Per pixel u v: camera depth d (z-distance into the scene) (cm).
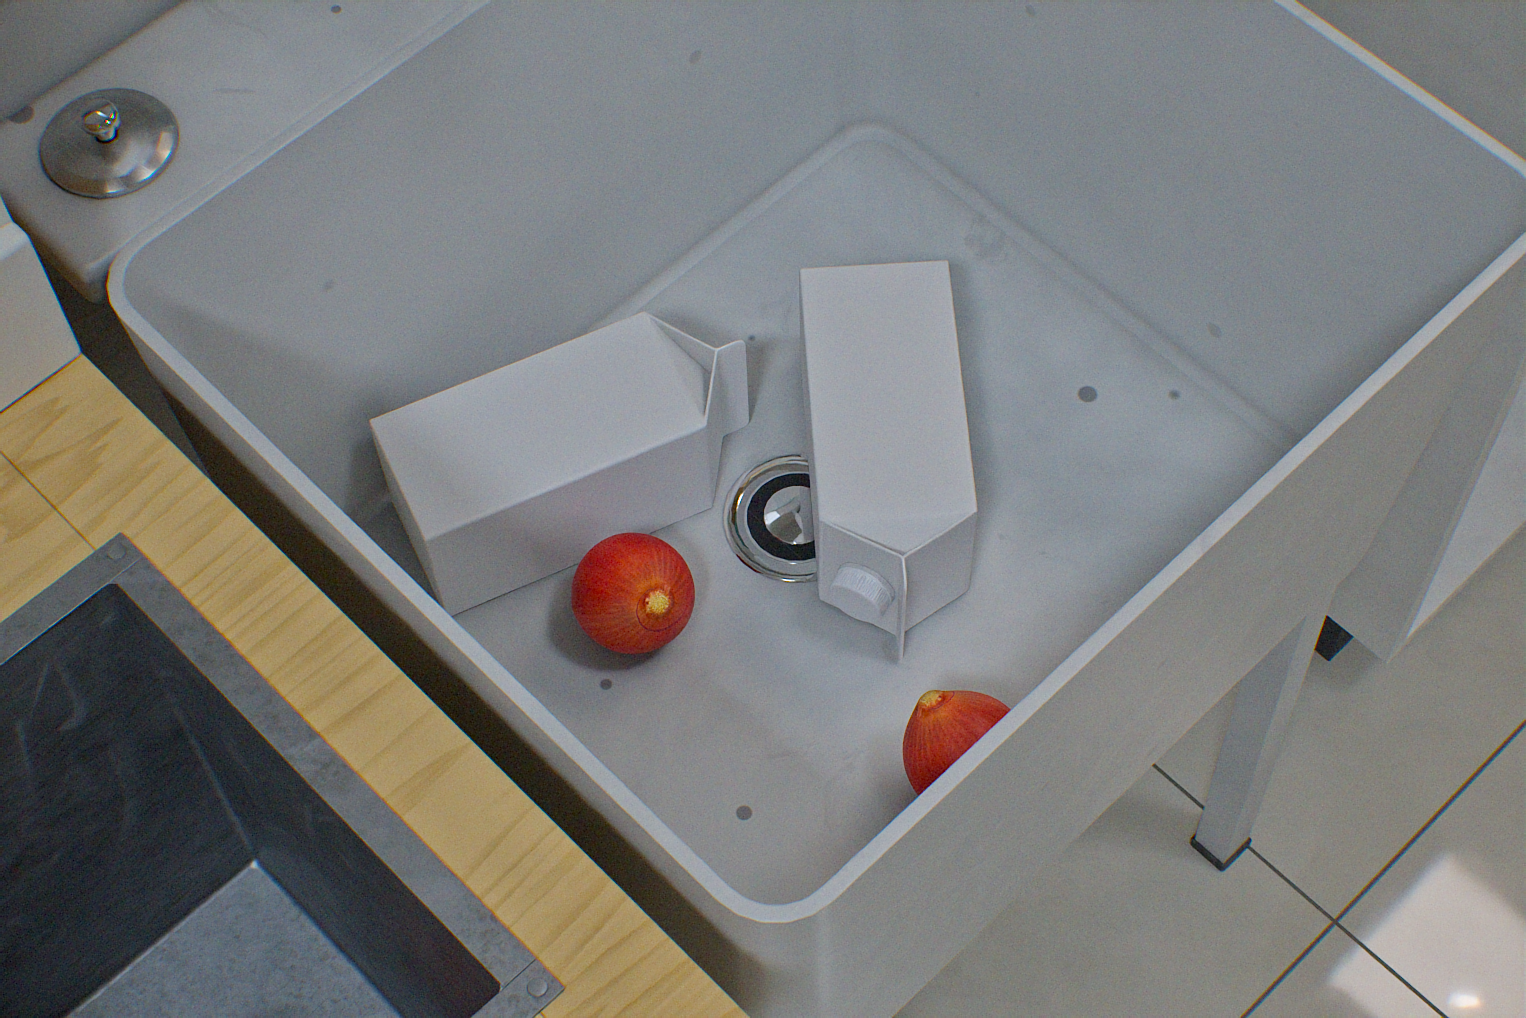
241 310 128.6
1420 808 197.6
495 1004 100.3
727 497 148.6
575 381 141.7
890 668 142.8
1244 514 112.1
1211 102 136.4
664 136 147.5
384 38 126.7
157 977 135.2
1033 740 111.2
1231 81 134.1
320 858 118.2
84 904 127.7
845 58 157.0
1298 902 193.6
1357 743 200.5
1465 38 142.5
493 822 104.6
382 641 124.6
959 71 152.9
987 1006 189.5
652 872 110.3
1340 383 143.1
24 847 119.7
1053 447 150.4
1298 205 136.2
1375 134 128.1
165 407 151.2
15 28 121.8
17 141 123.5
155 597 110.0
